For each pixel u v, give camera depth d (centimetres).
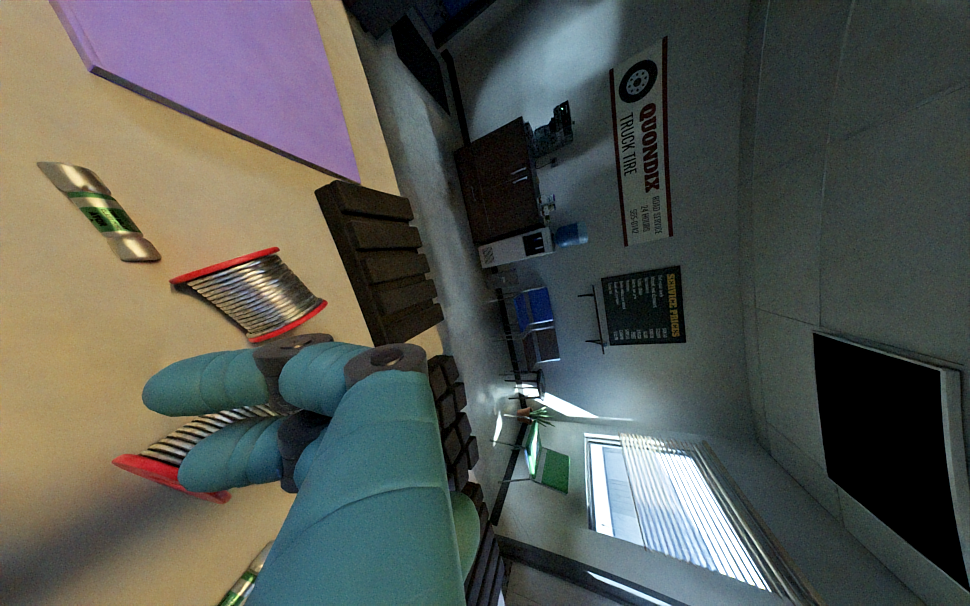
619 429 322.3
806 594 174.2
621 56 243.1
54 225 15.6
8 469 14.1
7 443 14.1
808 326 185.4
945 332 128.1
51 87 16.6
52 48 17.0
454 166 283.2
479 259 311.4
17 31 16.4
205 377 5.2
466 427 40.8
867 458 167.1
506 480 265.9
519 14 266.9
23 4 16.8
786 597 173.3
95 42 17.5
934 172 124.2
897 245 136.5
